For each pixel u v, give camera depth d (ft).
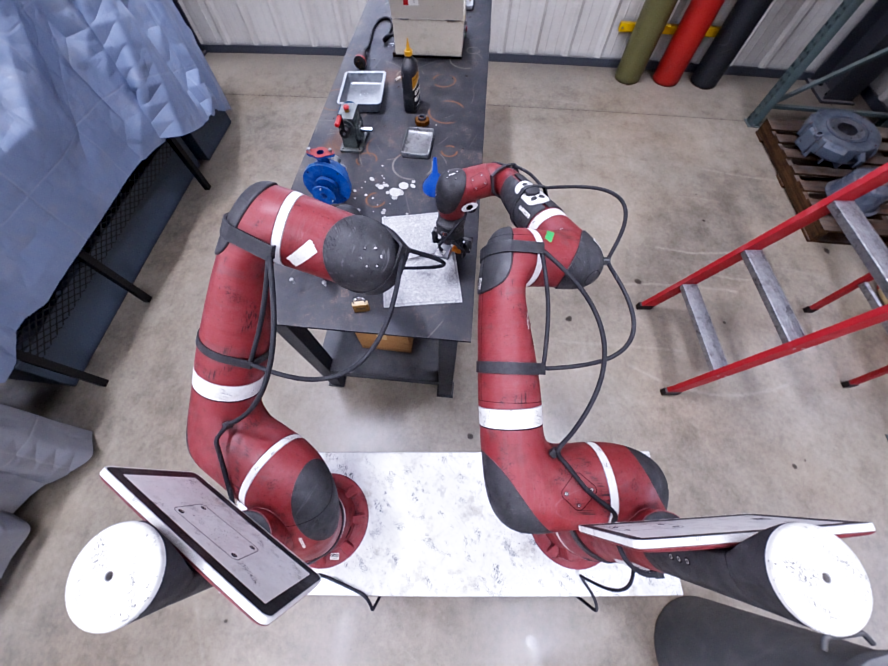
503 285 1.776
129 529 0.963
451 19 5.071
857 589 0.870
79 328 6.189
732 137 8.928
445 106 5.084
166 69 6.220
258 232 1.398
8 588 4.881
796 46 9.394
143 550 0.937
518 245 1.790
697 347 6.373
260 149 8.969
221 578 1.046
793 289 6.887
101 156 5.676
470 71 5.475
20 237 4.660
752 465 5.472
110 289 6.703
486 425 1.795
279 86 10.201
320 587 2.527
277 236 1.407
